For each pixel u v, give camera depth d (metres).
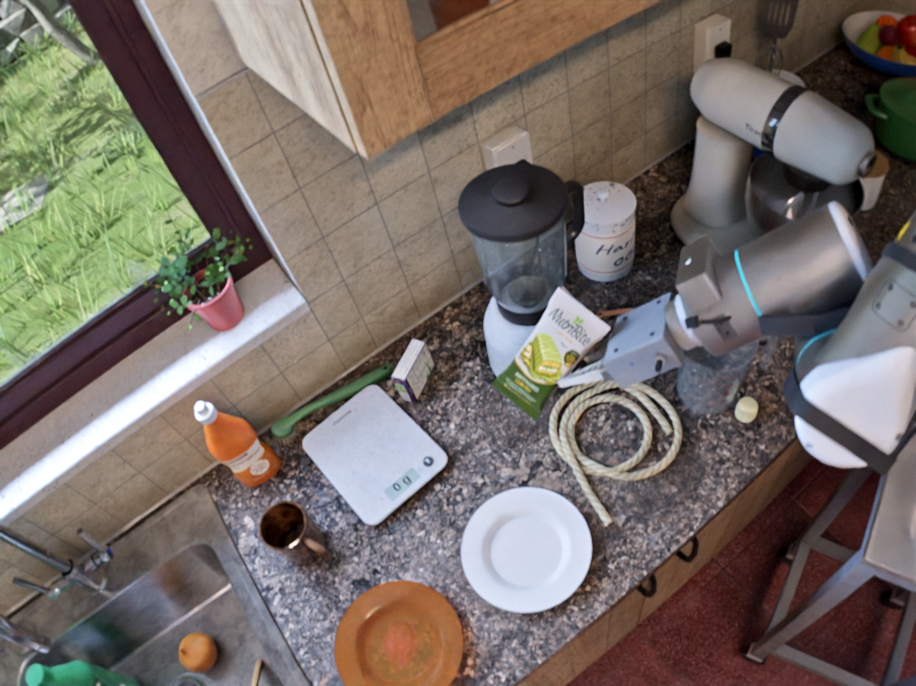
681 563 1.273
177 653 1.104
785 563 1.630
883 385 0.472
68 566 0.957
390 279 1.112
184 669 1.083
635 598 1.198
